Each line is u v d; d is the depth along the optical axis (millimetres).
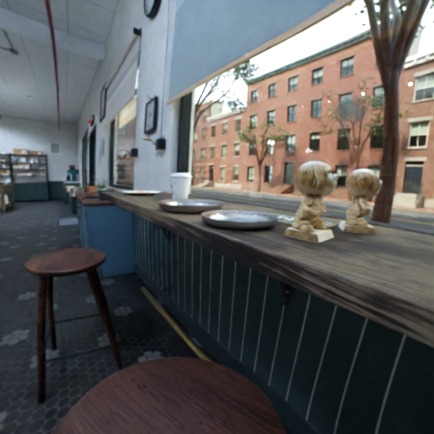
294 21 592
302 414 702
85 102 5965
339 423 596
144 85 1741
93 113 4407
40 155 7783
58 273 778
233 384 357
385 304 180
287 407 751
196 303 1254
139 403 314
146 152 1734
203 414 303
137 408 306
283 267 272
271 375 815
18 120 7369
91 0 2412
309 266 244
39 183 7891
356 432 559
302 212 349
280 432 281
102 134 3430
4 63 3806
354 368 556
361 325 542
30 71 4084
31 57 3598
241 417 299
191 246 1241
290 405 742
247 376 930
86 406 302
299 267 253
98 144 3792
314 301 658
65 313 1421
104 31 2939
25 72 4124
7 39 3127
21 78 4380
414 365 448
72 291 1729
